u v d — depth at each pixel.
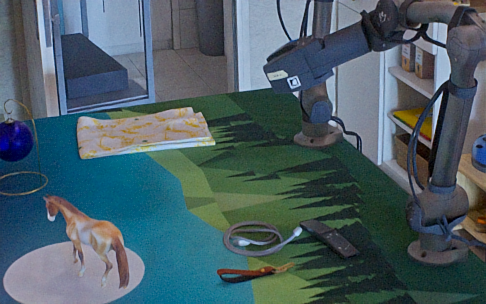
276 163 2.388
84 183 2.308
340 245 1.964
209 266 1.930
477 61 1.700
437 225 1.885
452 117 1.779
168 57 6.125
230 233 2.029
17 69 4.192
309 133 2.475
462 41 1.676
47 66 3.254
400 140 4.235
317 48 1.966
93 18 6.037
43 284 1.877
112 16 6.072
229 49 4.559
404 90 4.269
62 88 4.592
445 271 1.885
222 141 2.527
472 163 3.724
